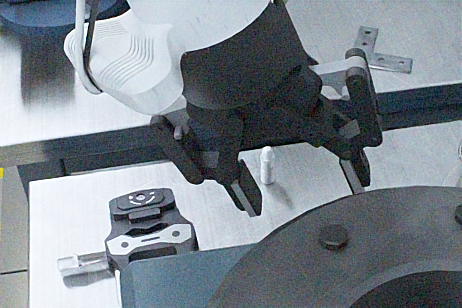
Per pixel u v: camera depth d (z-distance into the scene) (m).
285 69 0.436
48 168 0.772
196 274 0.441
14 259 1.750
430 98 0.762
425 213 0.315
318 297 0.289
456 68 0.767
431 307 0.316
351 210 0.318
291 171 0.675
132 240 0.601
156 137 0.495
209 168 0.520
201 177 0.519
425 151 0.688
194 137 0.521
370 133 0.479
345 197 0.326
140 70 0.381
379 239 0.307
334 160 0.683
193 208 0.648
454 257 0.299
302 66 0.450
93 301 0.585
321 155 0.687
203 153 0.528
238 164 0.532
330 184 0.663
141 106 0.385
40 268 0.608
